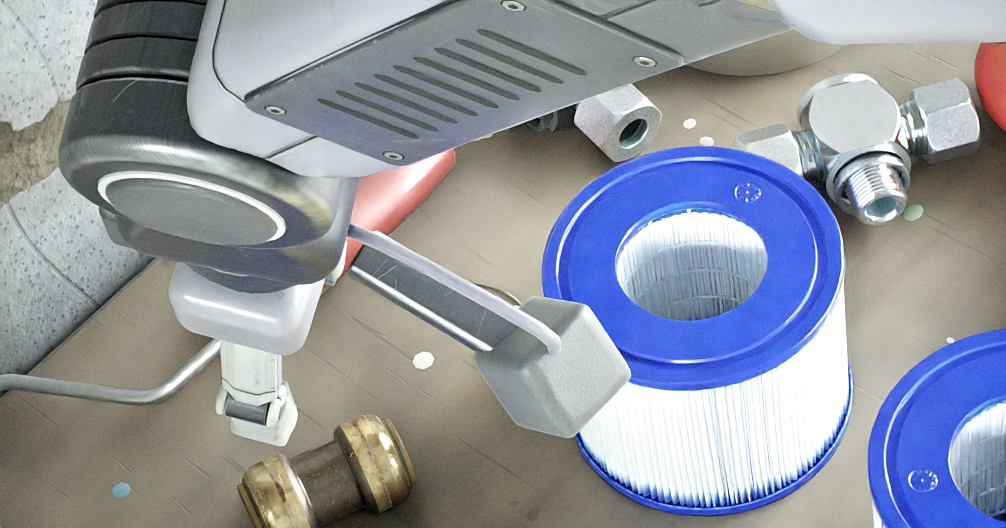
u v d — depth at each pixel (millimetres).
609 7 401
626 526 934
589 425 928
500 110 453
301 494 924
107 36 522
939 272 985
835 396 924
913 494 828
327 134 484
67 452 990
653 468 921
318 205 522
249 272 584
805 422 912
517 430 967
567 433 598
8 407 1008
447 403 979
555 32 413
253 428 716
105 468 983
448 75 442
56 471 985
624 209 918
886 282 986
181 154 506
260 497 923
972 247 991
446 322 604
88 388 982
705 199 916
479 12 412
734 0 378
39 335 1026
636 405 888
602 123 1022
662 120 1053
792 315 879
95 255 1030
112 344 1020
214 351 988
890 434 845
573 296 897
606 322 888
